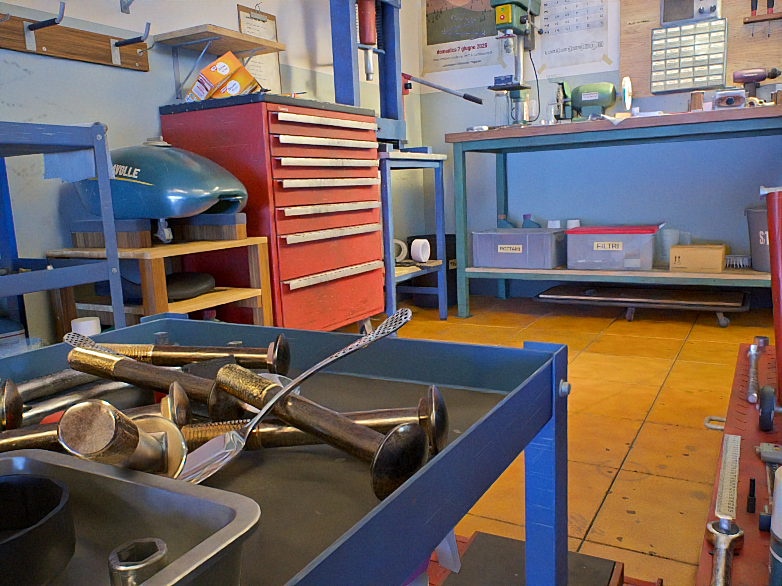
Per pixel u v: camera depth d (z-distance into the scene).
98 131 1.539
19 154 1.670
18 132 1.379
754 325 2.845
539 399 0.428
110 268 1.583
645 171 3.365
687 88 3.048
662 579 1.023
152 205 1.762
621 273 2.876
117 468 0.288
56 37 1.908
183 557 0.215
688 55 3.034
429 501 0.290
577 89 3.152
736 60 3.066
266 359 0.527
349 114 2.447
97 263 1.555
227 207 1.950
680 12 3.047
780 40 2.970
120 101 2.126
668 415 1.821
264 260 2.070
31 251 1.891
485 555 0.979
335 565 0.227
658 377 2.169
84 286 2.043
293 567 0.277
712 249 2.732
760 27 2.999
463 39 3.721
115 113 2.112
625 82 3.031
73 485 0.293
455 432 0.420
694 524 1.249
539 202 3.663
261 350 0.531
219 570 0.230
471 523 1.287
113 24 2.092
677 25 3.026
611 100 3.091
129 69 2.150
